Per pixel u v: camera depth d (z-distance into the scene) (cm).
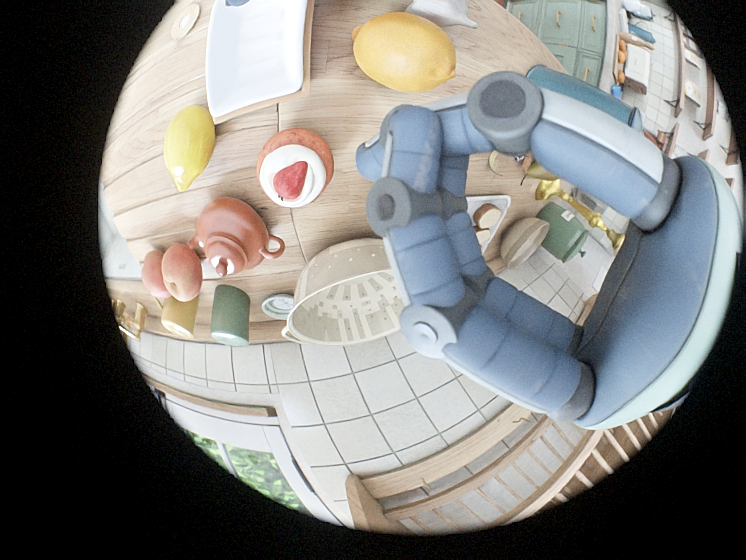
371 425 18.6
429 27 9.0
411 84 12.1
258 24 5.3
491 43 17.5
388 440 16.2
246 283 21.2
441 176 6.4
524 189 44.0
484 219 37.6
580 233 47.6
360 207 24.9
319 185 14.1
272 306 25.8
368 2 9.7
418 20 8.8
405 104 5.5
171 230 9.3
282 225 20.2
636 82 36.3
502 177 36.1
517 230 46.5
